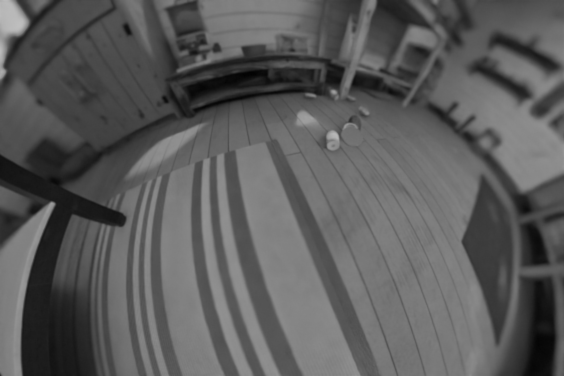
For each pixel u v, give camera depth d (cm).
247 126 51.0
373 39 64.2
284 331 16.2
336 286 21.2
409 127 65.4
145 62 25.4
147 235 24.1
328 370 10.7
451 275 17.7
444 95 96.5
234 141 45.4
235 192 33.1
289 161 40.0
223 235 26.8
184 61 35.6
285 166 38.2
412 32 50.9
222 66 43.8
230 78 76.1
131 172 37.0
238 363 11.4
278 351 13.6
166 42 34.9
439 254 22.2
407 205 32.1
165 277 19.4
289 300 19.9
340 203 32.6
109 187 31.9
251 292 20.5
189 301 17.6
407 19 36.4
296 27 54.5
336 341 14.5
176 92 43.6
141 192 31.4
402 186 36.2
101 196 28.8
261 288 21.1
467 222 26.5
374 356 11.3
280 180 35.5
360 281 21.8
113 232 22.0
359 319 17.0
